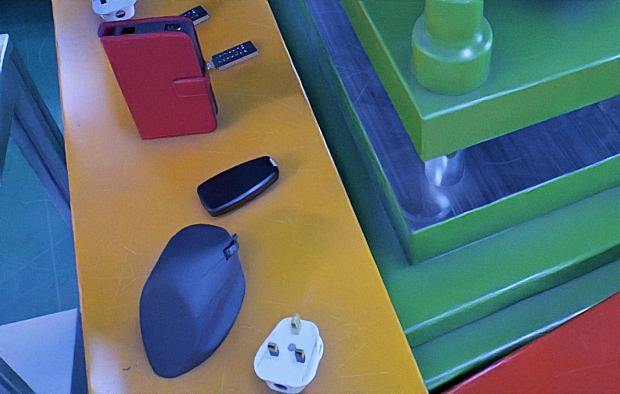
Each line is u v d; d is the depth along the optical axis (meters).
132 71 0.673
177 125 0.735
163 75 0.683
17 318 1.423
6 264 1.503
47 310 1.436
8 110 0.828
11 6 2.067
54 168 0.981
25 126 0.925
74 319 1.169
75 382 1.116
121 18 0.864
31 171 1.669
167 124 0.731
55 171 0.986
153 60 0.668
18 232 1.556
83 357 1.170
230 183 0.690
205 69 0.701
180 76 0.687
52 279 1.482
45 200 1.615
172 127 0.735
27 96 0.889
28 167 1.676
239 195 0.680
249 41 0.839
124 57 0.660
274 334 0.584
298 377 0.559
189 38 0.657
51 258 1.515
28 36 1.983
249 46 0.833
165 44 0.657
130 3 0.862
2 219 1.578
